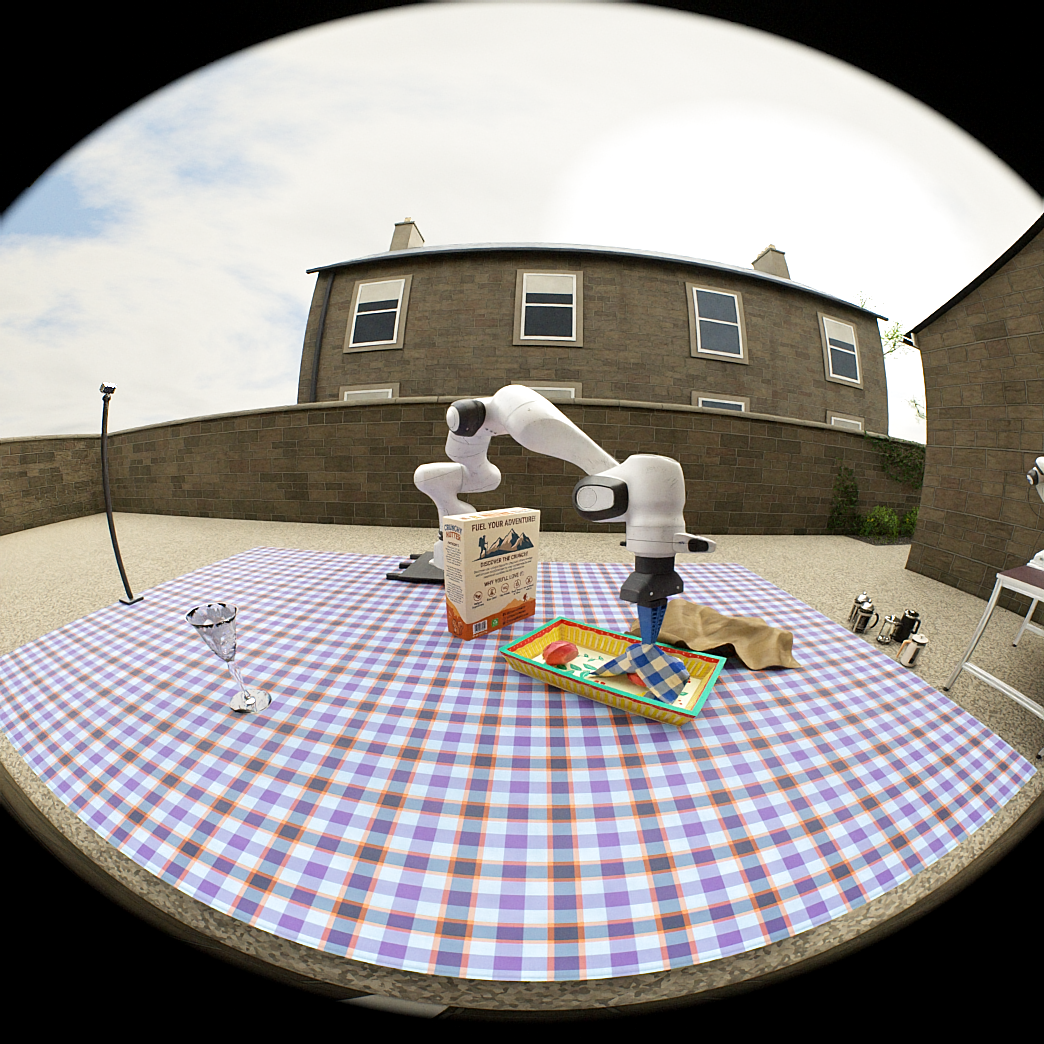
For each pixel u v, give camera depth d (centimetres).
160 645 49.3
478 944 7.8
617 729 43.9
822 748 32.0
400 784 31.1
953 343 185.7
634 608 89.4
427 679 56.1
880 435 445.4
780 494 472.5
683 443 461.3
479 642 70.9
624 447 464.5
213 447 471.4
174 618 61.6
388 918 10.0
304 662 56.2
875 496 468.3
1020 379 116.4
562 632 72.6
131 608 60.1
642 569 53.7
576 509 60.2
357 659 60.1
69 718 18.5
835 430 482.7
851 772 25.2
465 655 65.3
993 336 129.3
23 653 23.4
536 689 54.8
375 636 70.0
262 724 37.0
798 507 475.9
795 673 53.3
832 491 469.1
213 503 491.5
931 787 15.0
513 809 28.6
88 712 22.5
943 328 190.8
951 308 166.6
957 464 219.9
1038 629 75.9
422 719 45.1
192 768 23.4
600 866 19.2
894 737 28.5
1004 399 143.6
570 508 482.7
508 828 25.4
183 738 28.2
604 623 80.9
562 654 59.8
